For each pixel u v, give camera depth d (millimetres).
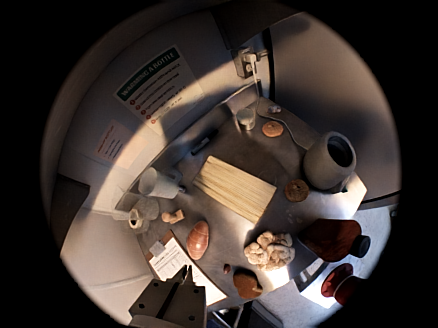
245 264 265
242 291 211
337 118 235
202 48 200
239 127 419
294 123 353
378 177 143
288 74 285
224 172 370
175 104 302
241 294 208
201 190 385
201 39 175
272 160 341
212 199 363
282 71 294
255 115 415
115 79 142
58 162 110
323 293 188
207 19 123
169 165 447
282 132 358
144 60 154
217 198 350
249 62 258
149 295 61
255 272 247
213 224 335
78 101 86
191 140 423
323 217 235
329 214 229
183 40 159
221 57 247
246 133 401
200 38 172
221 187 358
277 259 208
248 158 369
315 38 90
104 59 62
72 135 131
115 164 301
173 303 60
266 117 393
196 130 401
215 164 388
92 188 274
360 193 195
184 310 53
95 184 278
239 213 316
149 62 165
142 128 292
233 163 380
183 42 164
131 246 391
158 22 70
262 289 206
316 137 310
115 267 237
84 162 204
